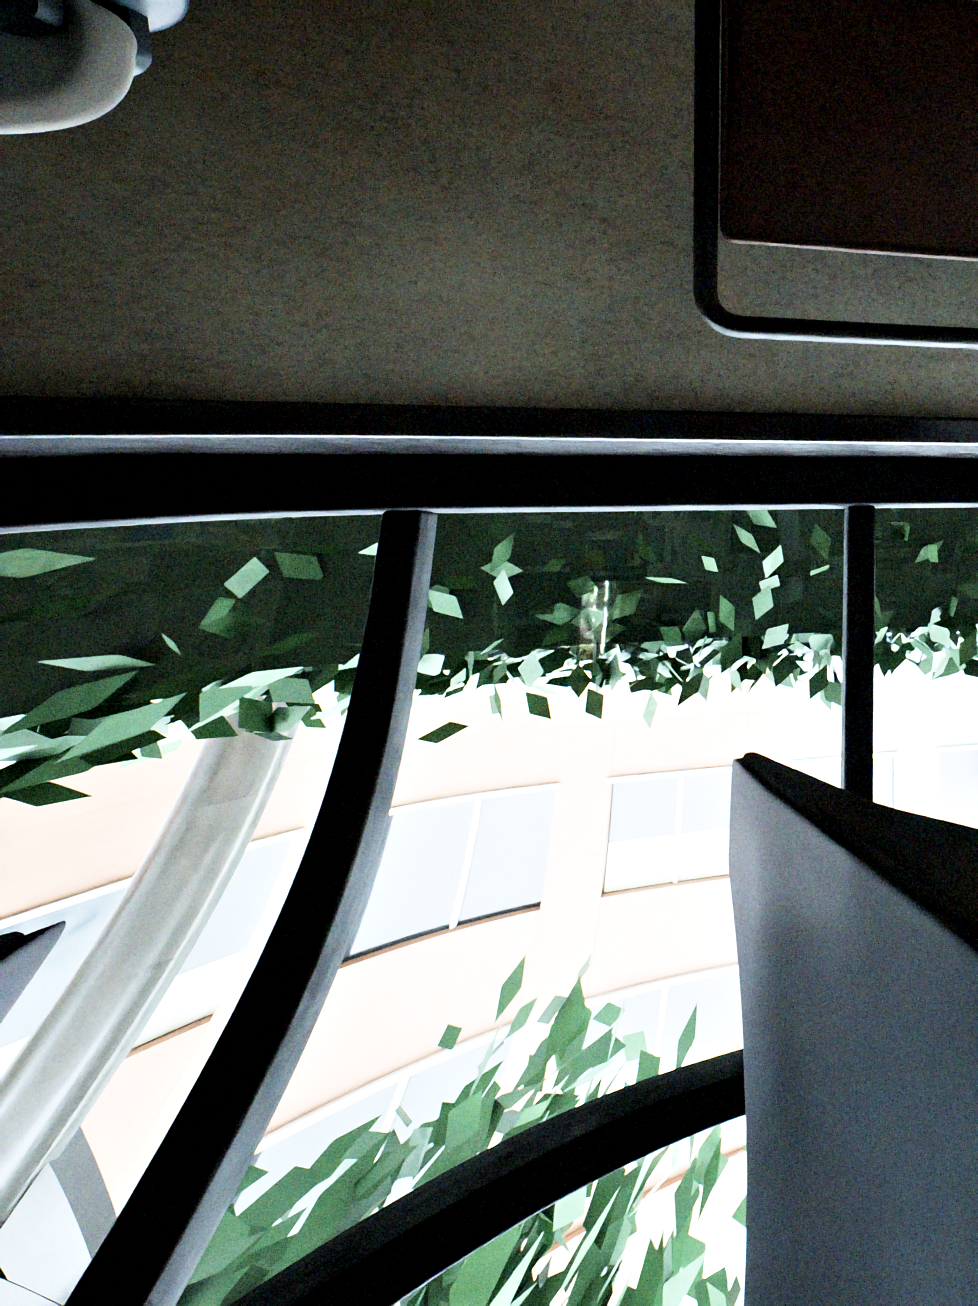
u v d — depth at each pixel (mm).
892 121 685
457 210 772
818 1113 62
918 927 52
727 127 658
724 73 653
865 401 838
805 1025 66
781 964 72
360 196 754
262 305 722
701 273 659
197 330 710
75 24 209
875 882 58
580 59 826
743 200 662
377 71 778
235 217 731
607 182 811
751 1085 75
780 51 660
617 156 818
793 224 672
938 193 697
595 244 798
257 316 720
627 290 798
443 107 786
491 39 808
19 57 208
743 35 654
